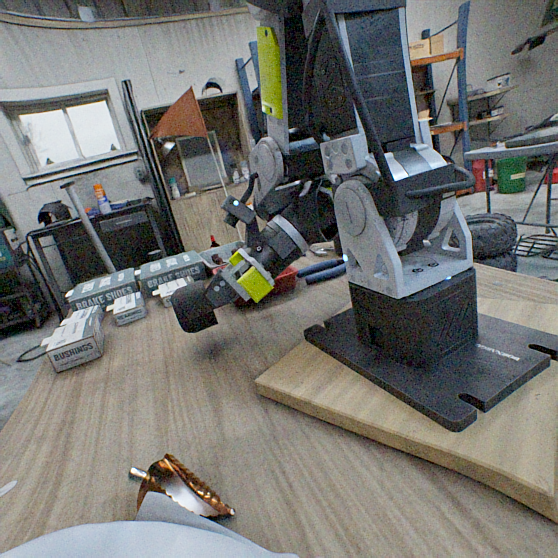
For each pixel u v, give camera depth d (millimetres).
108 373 435
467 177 320
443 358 279
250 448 271
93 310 615
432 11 4325
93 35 3280
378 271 279
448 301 268
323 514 208
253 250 412
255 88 3602
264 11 291
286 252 402
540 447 202
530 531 185
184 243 3555
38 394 422
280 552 193
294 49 313
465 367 263
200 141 3665
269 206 450
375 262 271
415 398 246
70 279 3598
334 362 323
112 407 363
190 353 436
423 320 261
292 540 198
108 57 3350
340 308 459
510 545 180
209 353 425
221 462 264
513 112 4669
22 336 3190
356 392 279
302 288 553
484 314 323
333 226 449
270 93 342
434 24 4372
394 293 262
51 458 309
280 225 412
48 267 2919
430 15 4328
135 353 471
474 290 281
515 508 192
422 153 264
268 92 344
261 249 408
